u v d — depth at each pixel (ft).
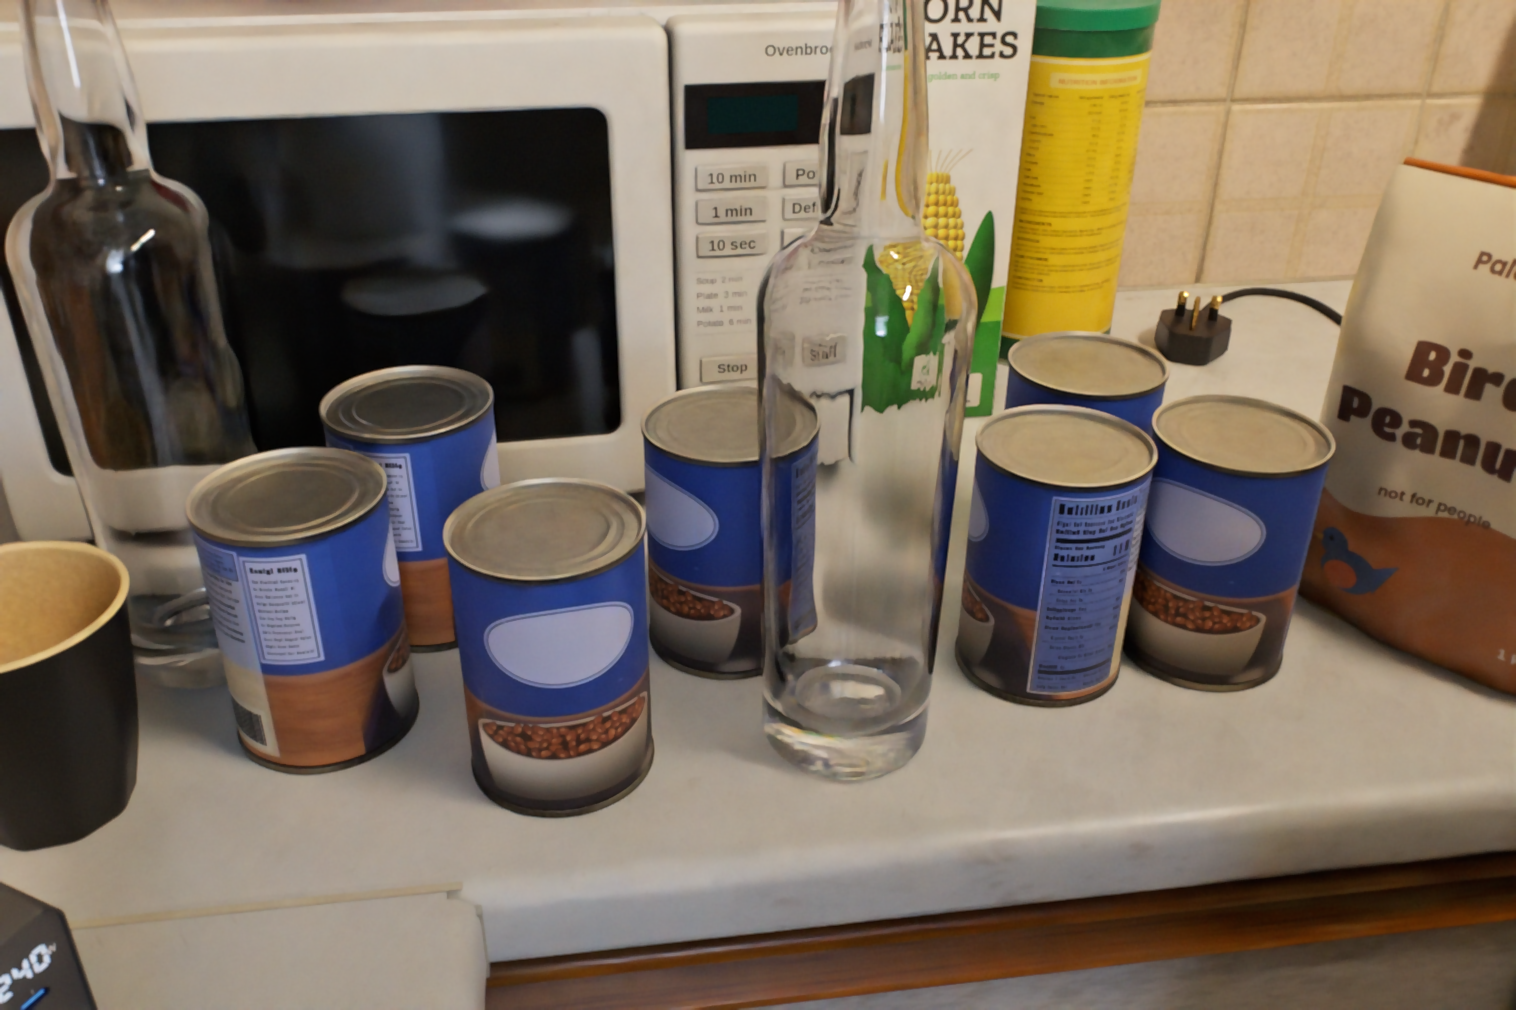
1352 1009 2.089
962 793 1.796
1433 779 1.830
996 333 2.707
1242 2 3.146
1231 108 3.269
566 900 1.657
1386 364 1.930
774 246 2.235
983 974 1.895
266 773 1.817
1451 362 1.873
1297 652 2.083
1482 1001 2.129
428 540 1.966
